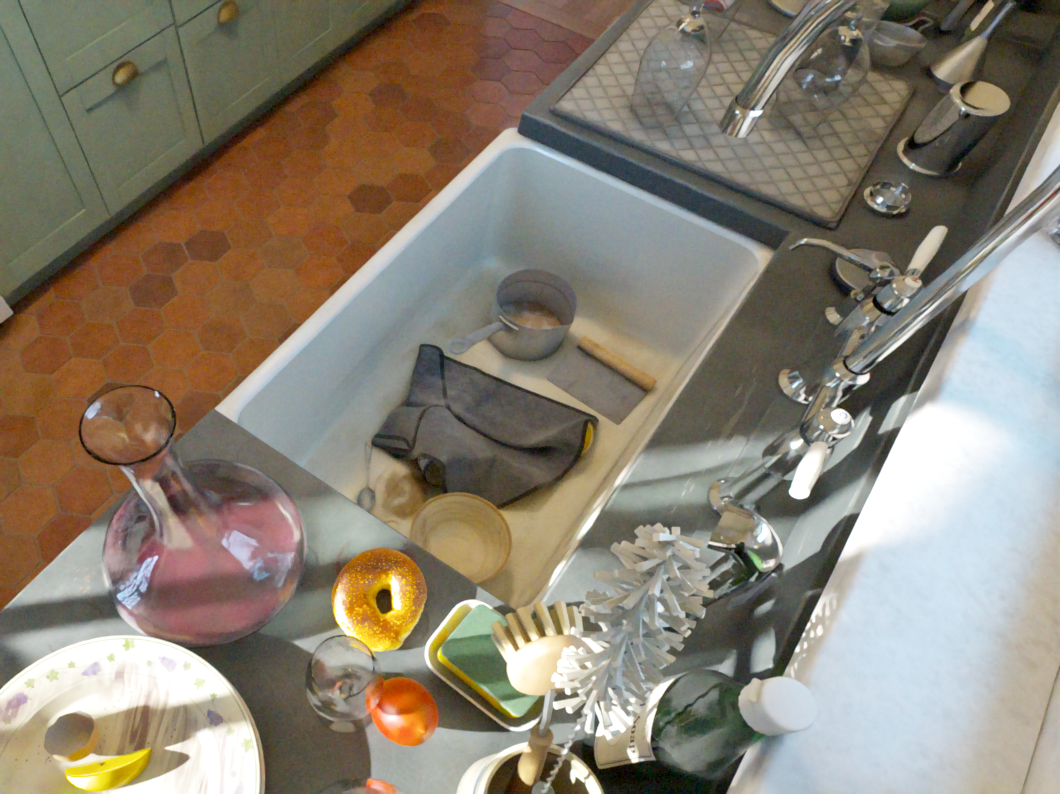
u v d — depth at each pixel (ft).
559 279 3.326
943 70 3.040
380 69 8.078
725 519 1.461
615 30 3.238
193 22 5.945
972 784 1.097
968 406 1.431
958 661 1.187
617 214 3.042
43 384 5.976
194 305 6.403
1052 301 1.565
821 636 1.215
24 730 1.692
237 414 2.388
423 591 1.886
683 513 2.087
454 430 2.937
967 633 1.210
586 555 2.022
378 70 8.068
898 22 3.286
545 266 3.522
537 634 1.166
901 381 2.028
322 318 2.569
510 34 8.419
